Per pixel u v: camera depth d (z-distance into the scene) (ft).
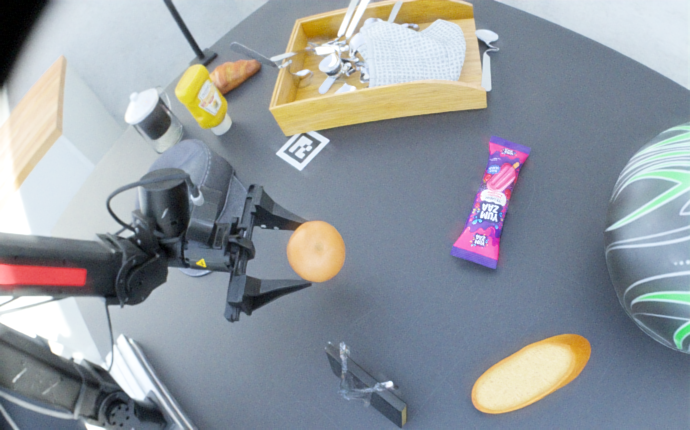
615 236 1.416
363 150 2.210
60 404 0.975
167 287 1.996
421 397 1.728
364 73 2.247
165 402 1.637
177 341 1.877
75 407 1.050
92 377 1.173
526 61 2.393
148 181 1.046
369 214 2.060
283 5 2.897
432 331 1.829
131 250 1.214
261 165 2.237
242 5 5.743
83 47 3.859
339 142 2.245
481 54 2.437
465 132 2.207
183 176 1.085
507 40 2.478
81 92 3.583
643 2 2.362
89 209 2.291
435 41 2.214
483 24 2.556
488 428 1.664
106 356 1.864
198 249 1.419
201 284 1.987
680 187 1.173
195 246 1.415
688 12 2.196
